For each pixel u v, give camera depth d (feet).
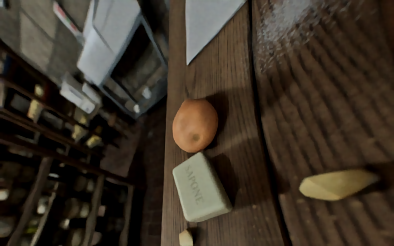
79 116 7.292
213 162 0.607
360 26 0.455
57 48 4.932
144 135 6.471
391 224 0.329
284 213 0.421
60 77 5.668
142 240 4.673
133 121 7.427
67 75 5.133
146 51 4.692
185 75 0.911
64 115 5.876
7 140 2.517
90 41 3.835
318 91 0.454
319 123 0.428
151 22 4.193
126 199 4.614
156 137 5.774
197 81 0.820
